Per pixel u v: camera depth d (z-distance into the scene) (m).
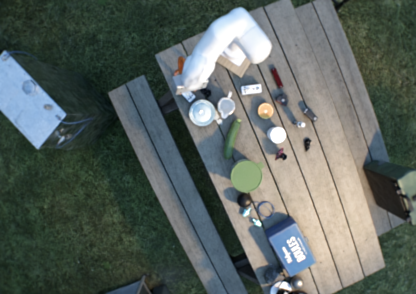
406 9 1.952
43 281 2.237
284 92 1.315
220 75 1.299
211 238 1.731
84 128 1.606
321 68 1.592
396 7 1.948
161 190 1.681
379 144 1.664
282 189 1.383
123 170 2.097
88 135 1.787
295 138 1.348
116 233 2.178
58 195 2.125
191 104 1.316
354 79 1.603
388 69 2.025
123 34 1.955
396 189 1.357
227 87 1.307
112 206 2.140
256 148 1.351
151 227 2.171
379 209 1.728
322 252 1.440
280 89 1.313
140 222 2.162
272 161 1.362
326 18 1.548
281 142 1.349
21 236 2.172
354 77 1.602
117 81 2.008
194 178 2.120
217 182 1.373
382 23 1.972
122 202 2.138
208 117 1.253
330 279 1.466
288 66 1.298
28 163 2.082
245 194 1.332
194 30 1.961
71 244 2.187
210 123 1.331
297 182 1.380
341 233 1.426
